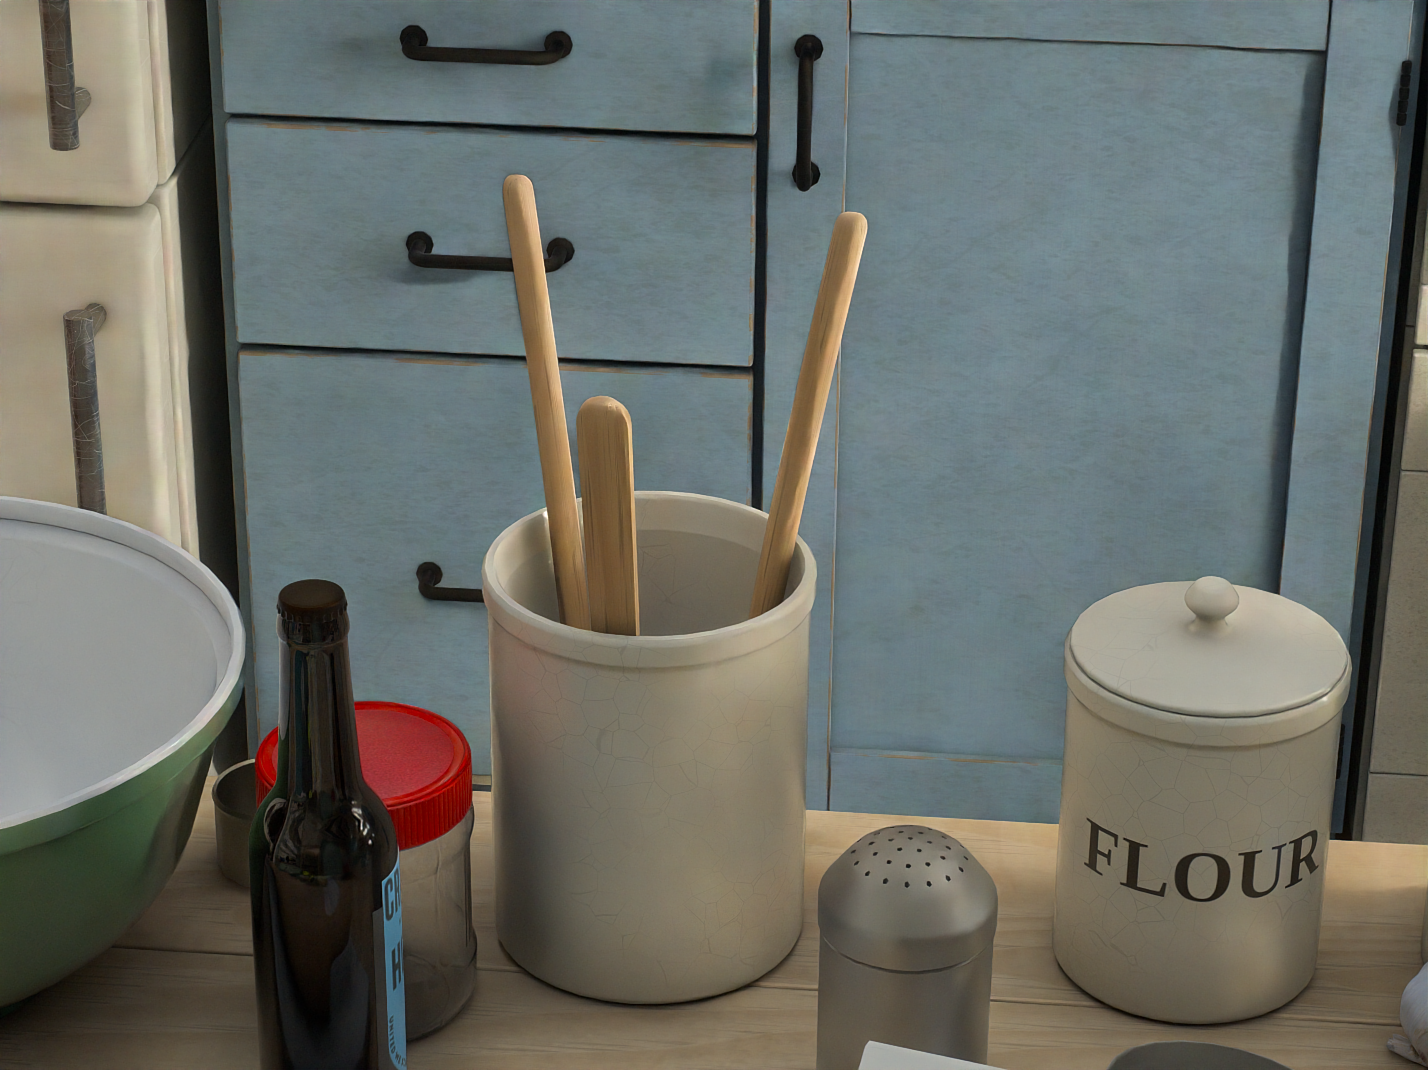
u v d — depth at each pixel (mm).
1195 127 2748
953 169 2781
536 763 1426
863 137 2777
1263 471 2870
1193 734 1387
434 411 2905
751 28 2736
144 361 2826
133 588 1528
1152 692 1394
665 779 1410
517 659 1414
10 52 2720
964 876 1325
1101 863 1436
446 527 2951
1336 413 2832
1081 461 2881
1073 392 2855
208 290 2993
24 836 1321
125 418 2849
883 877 1319
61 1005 1457
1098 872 1439
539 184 2809
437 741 1423
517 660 1414
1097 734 1416
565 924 1450
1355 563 2889
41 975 1388
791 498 1436
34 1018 1449
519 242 1427
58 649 1554
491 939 1504
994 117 2759
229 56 2786
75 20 2704
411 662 3011
